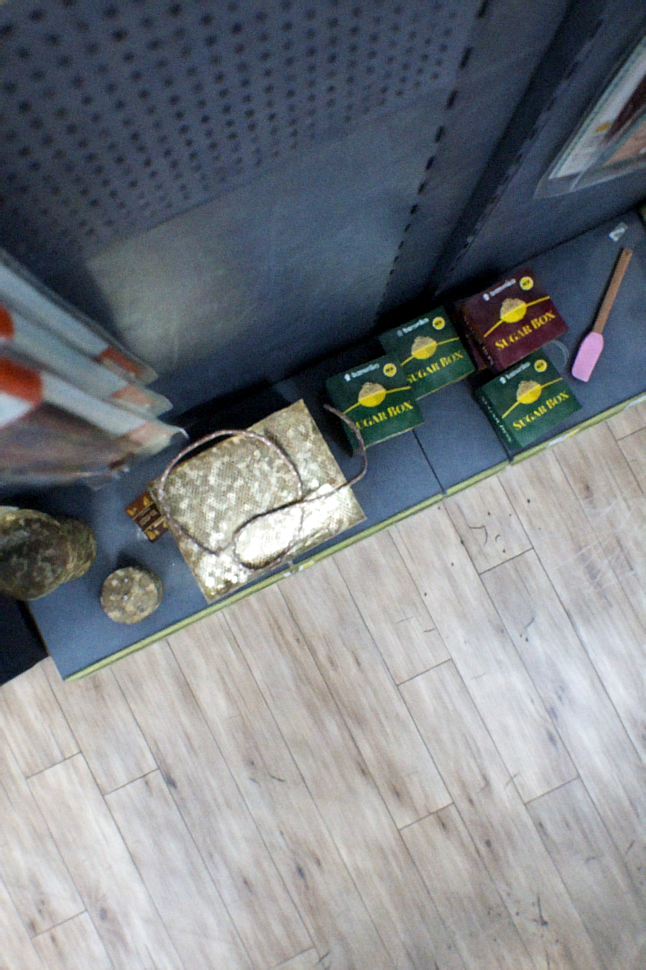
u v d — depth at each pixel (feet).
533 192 2.880
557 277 4.255
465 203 2.902
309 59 1.300
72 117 1.148
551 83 1.990
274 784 4.587
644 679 4.619
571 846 4.575
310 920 4.554
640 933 4.555
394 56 1.425
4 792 4.583
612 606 4.637
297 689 4.611
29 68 1.007
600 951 4.550
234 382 3.660
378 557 4.646
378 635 4.627
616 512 4.660
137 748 4.595
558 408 3.993
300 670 4.616
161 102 1.218
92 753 4.593
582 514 4.659
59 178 1.288
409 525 4.654
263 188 1.710
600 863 4.572
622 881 4.567
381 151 1.824
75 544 3.837
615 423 4.683
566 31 1.824
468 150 2.357
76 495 4.198
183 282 2.040
